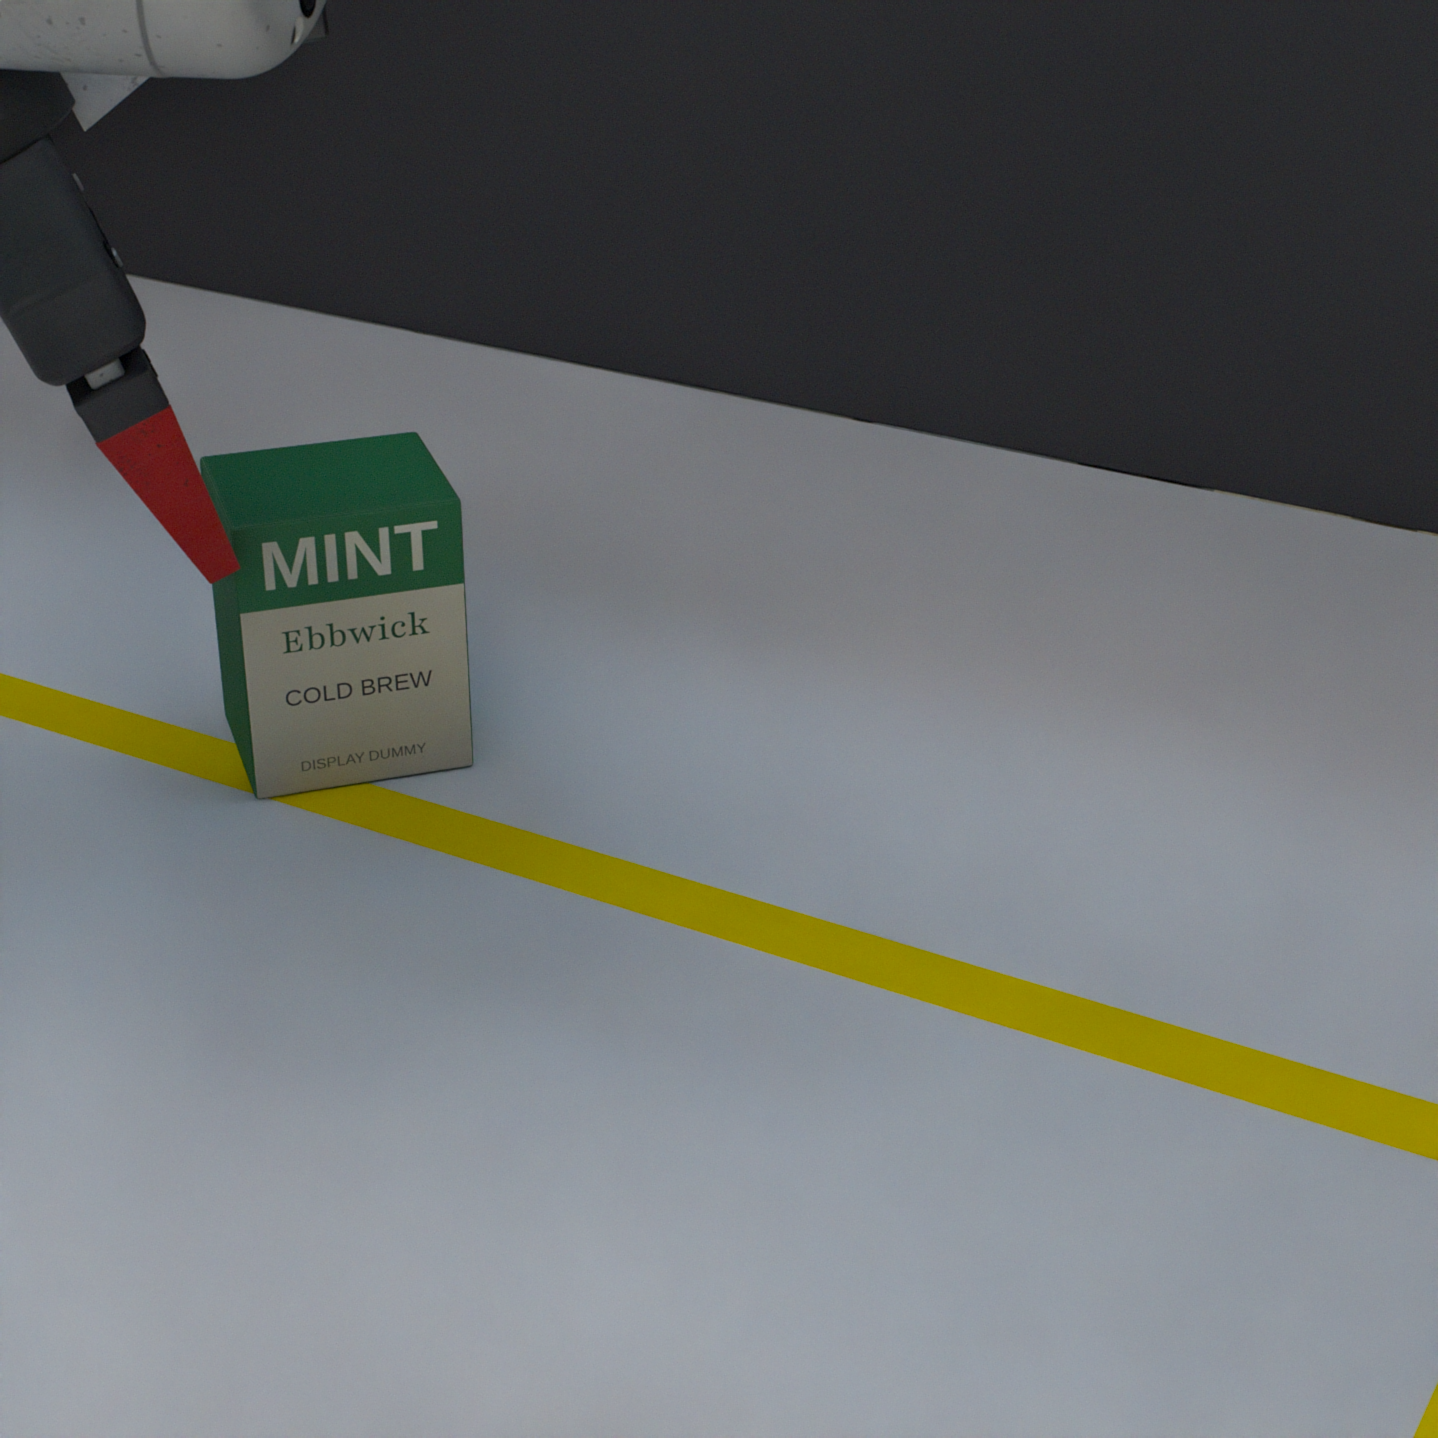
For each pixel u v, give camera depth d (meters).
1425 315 0.969
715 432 1.099
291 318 1.231
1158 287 1.018
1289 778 0.829
